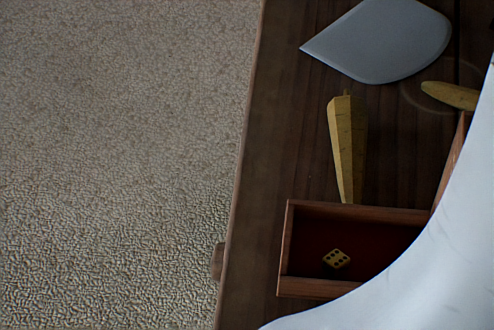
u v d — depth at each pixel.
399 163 1.068
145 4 2.378
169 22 2.350
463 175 0.489
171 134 2.181
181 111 2.215
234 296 0.980
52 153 2.147
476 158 0.480
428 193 1.049
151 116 2.205
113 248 2.029
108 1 2.379
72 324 1.938
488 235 0.472
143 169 2.131
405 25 1.167
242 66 2.287
